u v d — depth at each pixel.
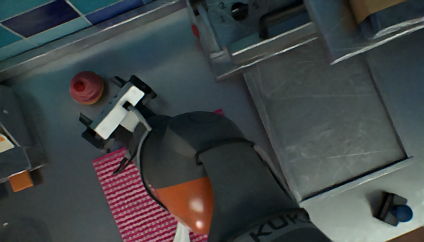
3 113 0.875
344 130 0.905
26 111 0.964
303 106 0.907
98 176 0.959
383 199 0.959
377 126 0.905
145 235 0.953
